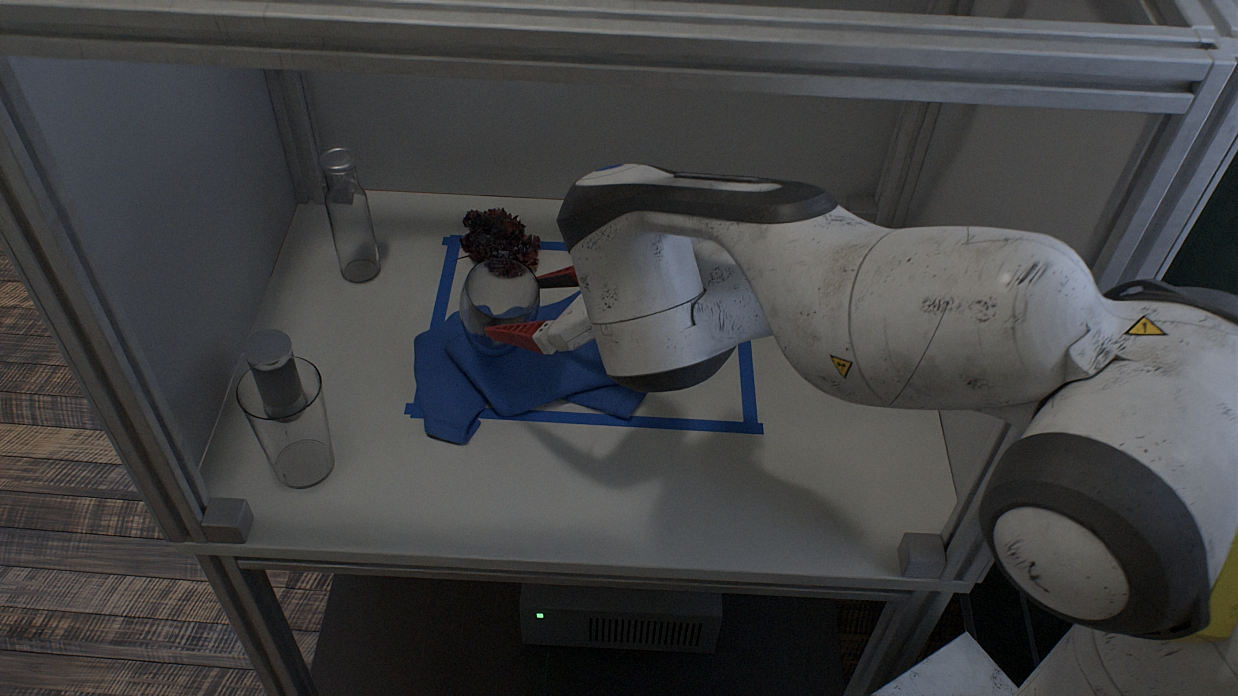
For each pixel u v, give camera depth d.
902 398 0.601
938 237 0.581
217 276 1.208
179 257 1.102
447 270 1.409
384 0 0.656
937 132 1.336
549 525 1.147
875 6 1.269
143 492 1.046
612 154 1.452
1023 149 1.043
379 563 1.166
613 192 0.772
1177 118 0.677
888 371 0.589
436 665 1.647
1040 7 1.017
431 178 1.496
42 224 0.777
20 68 0.798
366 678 1.629
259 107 1.318
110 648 1.895
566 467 1.199
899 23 0.656
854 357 0.604
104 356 0.889
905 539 1.109
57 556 2.016
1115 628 0.503
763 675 1.654
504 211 1.466
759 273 0.662
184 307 1.121
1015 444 0.529
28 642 1.897
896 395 0.602
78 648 1.893
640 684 1.637
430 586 1.739
